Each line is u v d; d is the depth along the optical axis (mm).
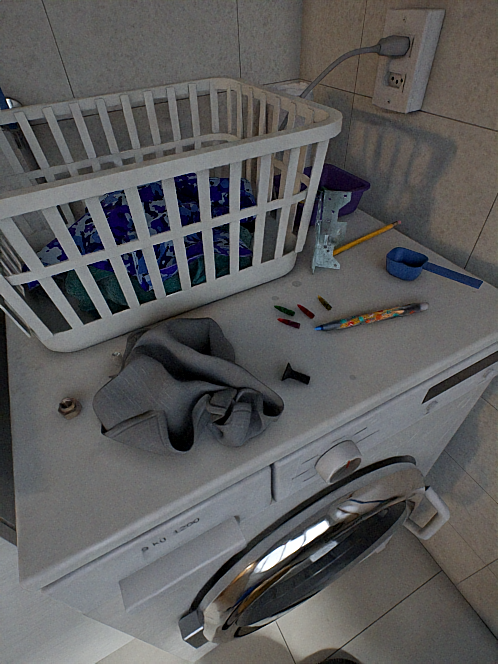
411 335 425
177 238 389
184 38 639
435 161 566
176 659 868
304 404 365
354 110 673
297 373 378
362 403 363
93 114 644
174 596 458
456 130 520
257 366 404
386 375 385
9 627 499
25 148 593
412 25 488
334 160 769
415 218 638
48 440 351
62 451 341
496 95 460
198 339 396
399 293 481
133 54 619
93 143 671
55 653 643
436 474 845
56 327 462
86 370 412
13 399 388
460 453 749
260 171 381
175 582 334
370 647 865
